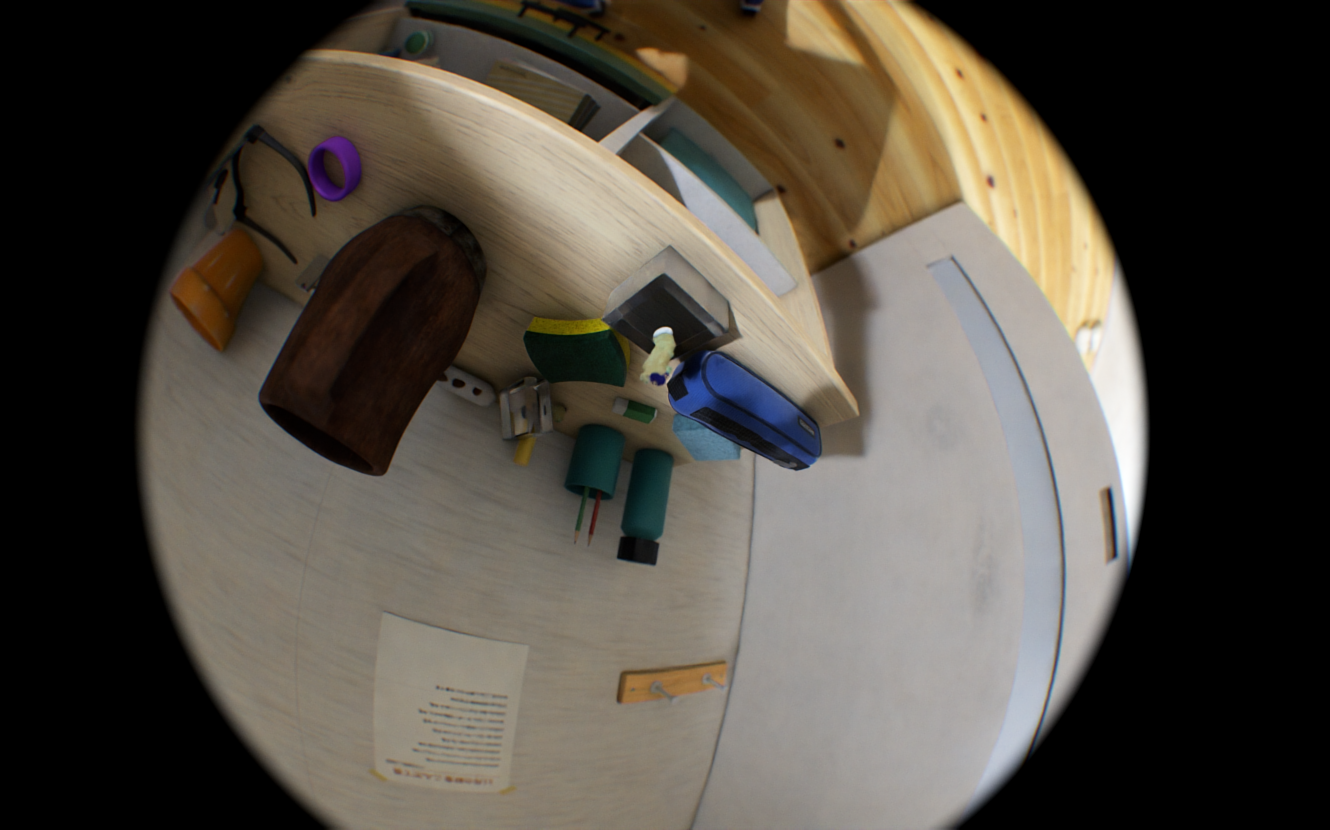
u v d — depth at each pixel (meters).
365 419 0.129
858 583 0.474
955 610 0.294
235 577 0.130
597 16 0.260
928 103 0.242
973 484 0.352
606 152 0.141
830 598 0.506
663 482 0.472
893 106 0.309
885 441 0.540
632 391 0.355
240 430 0.180
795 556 0.614
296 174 0.093
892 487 0.495
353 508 0.282
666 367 0.190
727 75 0.401
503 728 0.296
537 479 0.457
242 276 0.135
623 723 0.406
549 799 0.270
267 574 0.171
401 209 0.160
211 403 0.142
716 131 0.511
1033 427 0.267
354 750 0.144
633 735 0.406
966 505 0.352
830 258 0.806
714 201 0.349
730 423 0.271
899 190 0.513
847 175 0.548
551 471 0.474
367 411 0.130
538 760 0.300
